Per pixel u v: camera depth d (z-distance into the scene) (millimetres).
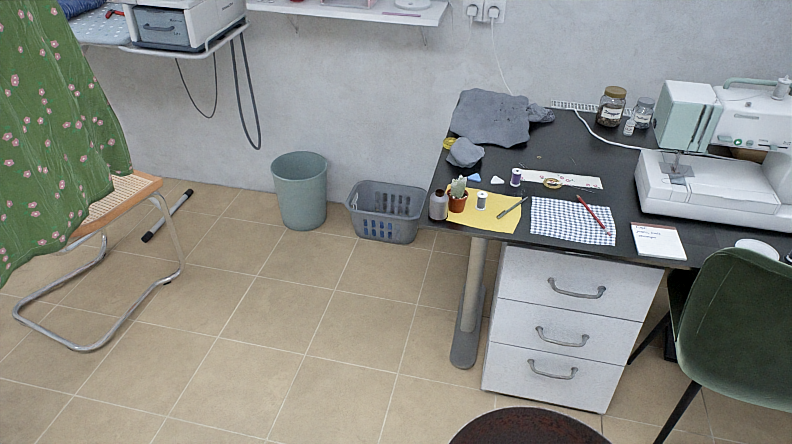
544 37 2000
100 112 1113
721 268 1163
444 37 2083
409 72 2197
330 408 1769
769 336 1162
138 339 1981
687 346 1329
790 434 1722
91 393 1799
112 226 2498
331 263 2322
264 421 1729
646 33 1915
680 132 1305
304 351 1950
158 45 1831
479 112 1744
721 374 1291
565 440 1356
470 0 1939
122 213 1862
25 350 1934
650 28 1903
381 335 2014
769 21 1810
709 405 1800
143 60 2447
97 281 2214
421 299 2163
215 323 2047
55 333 1967
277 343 1977
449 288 2214
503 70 2106
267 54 2292
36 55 931
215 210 2607
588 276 1432
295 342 1982
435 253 2384
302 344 1975
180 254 2164
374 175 2528
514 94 2152
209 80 2430
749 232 1359
